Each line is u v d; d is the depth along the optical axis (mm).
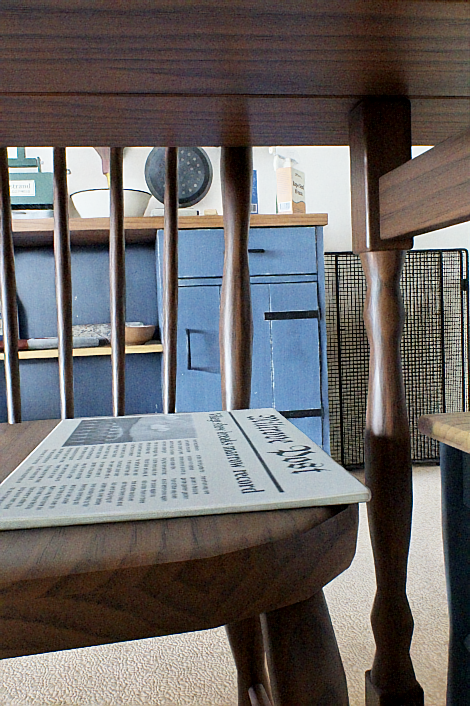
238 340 620
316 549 293
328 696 308
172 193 654
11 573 255
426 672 936
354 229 545
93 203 1644
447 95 513
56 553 270
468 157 372
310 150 2037
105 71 433
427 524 1554
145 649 1032
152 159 1911
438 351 2143
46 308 1926
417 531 1510
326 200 2054
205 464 390
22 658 1020
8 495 336
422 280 2120
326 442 1752
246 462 390
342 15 364
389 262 523
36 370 1932
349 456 2101
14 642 249
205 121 555
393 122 513
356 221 539
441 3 355
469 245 2137
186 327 1669
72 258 1929
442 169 405
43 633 251
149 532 291
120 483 355
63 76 438
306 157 2036
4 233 627
